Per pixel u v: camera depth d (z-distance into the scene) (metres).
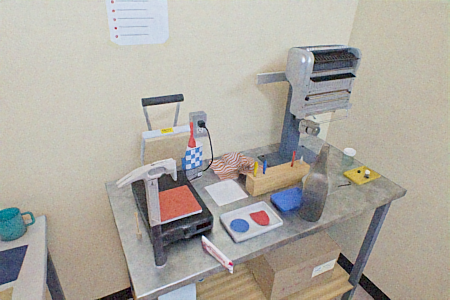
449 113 1.229
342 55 1.163
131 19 1.053
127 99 1.179
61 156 1.163
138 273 0.889
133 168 1.336
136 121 1.239
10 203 1.157
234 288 1.605
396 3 1.330
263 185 1.226
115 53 1.081
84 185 1.265
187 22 1.148
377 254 1.688
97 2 0.983
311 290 1.610
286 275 1.471
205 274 0.914
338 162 1.496
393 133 1.457
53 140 1.121
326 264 1.590
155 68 1.174
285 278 1.481
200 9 1.148
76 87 1.073
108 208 1.373
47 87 1.030
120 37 1.063
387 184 1.343
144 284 0.858
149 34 1.104
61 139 1.133
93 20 1.001
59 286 1.341
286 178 1.274
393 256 1.597
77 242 1.380
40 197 1.200
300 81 1.115
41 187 1.183
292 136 1.438
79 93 1.087
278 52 1.407
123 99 1.172
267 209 1.157
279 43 1.386
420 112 1.323
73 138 1.152
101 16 1.006
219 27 1.217
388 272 1.647
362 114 1.595
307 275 1.564
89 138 1.181
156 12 1.080
